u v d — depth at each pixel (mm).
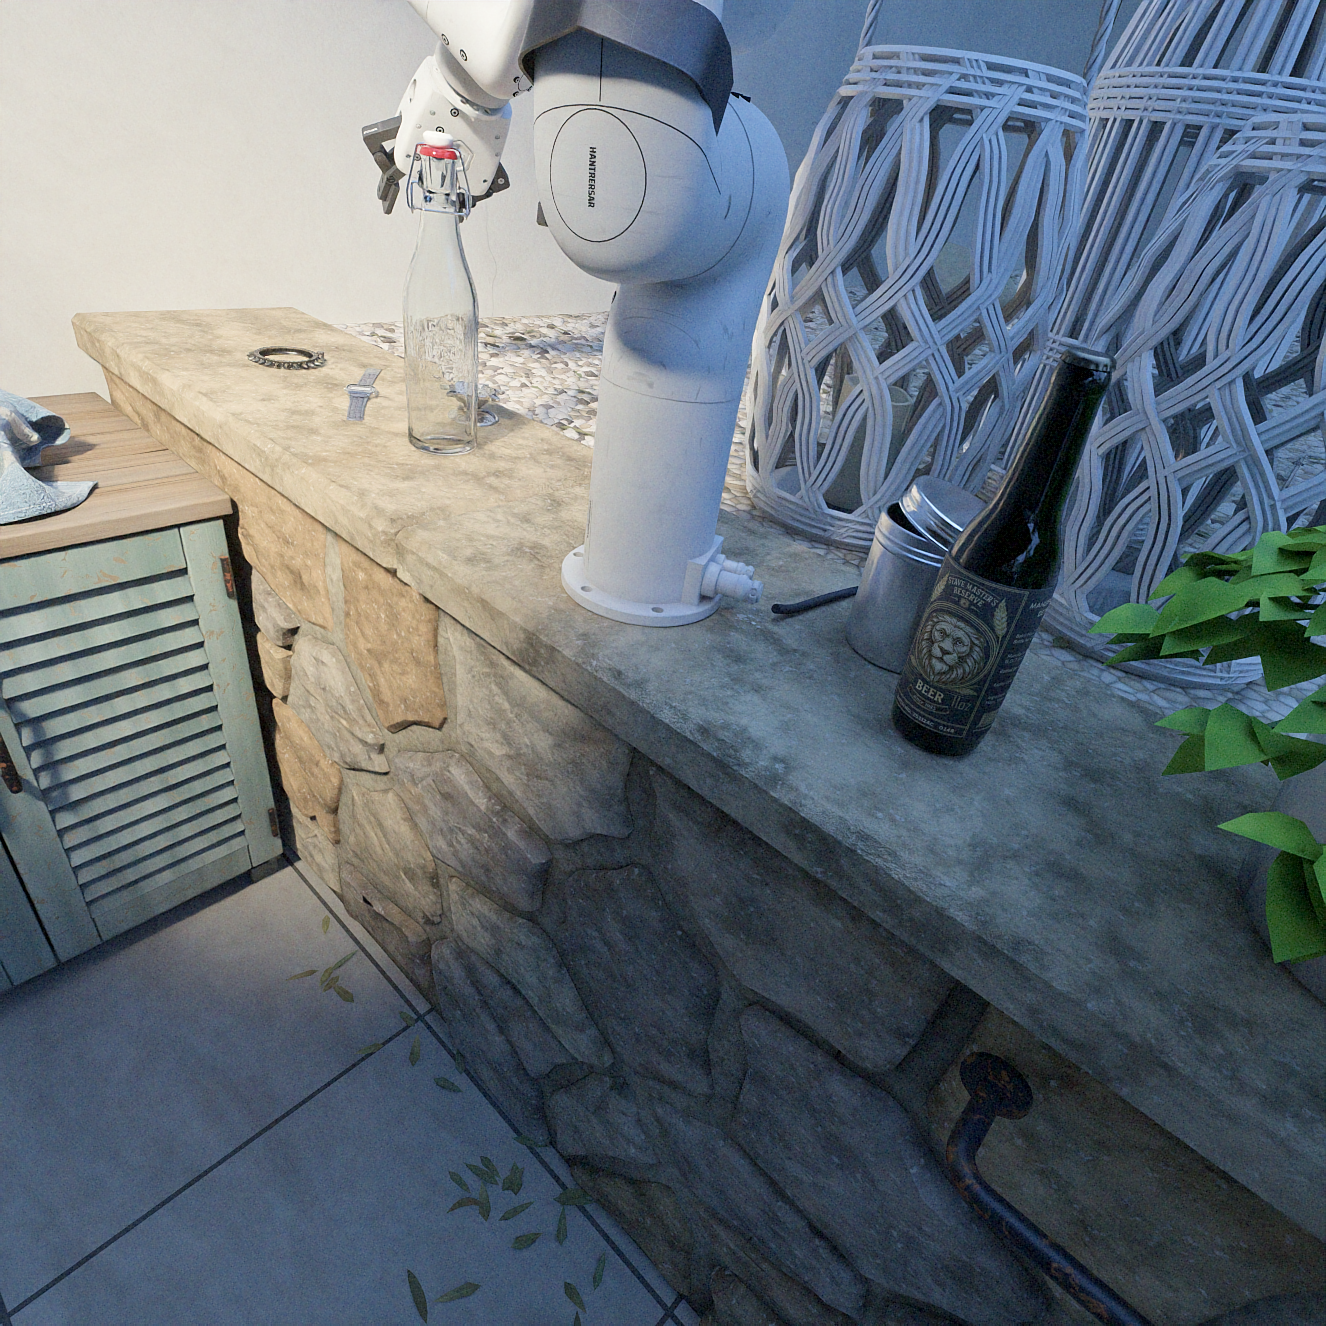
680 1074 665
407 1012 1049
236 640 947
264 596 934
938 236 625
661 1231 797
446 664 715
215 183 1053
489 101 749
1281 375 711
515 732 652
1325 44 663
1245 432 536
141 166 988
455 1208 868
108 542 794
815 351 699
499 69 628
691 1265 792
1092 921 387
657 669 516
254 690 1078
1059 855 423
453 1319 791
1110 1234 414
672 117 351
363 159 1174
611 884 634
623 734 516
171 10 942
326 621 861
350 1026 1022
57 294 985
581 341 1392
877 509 758
